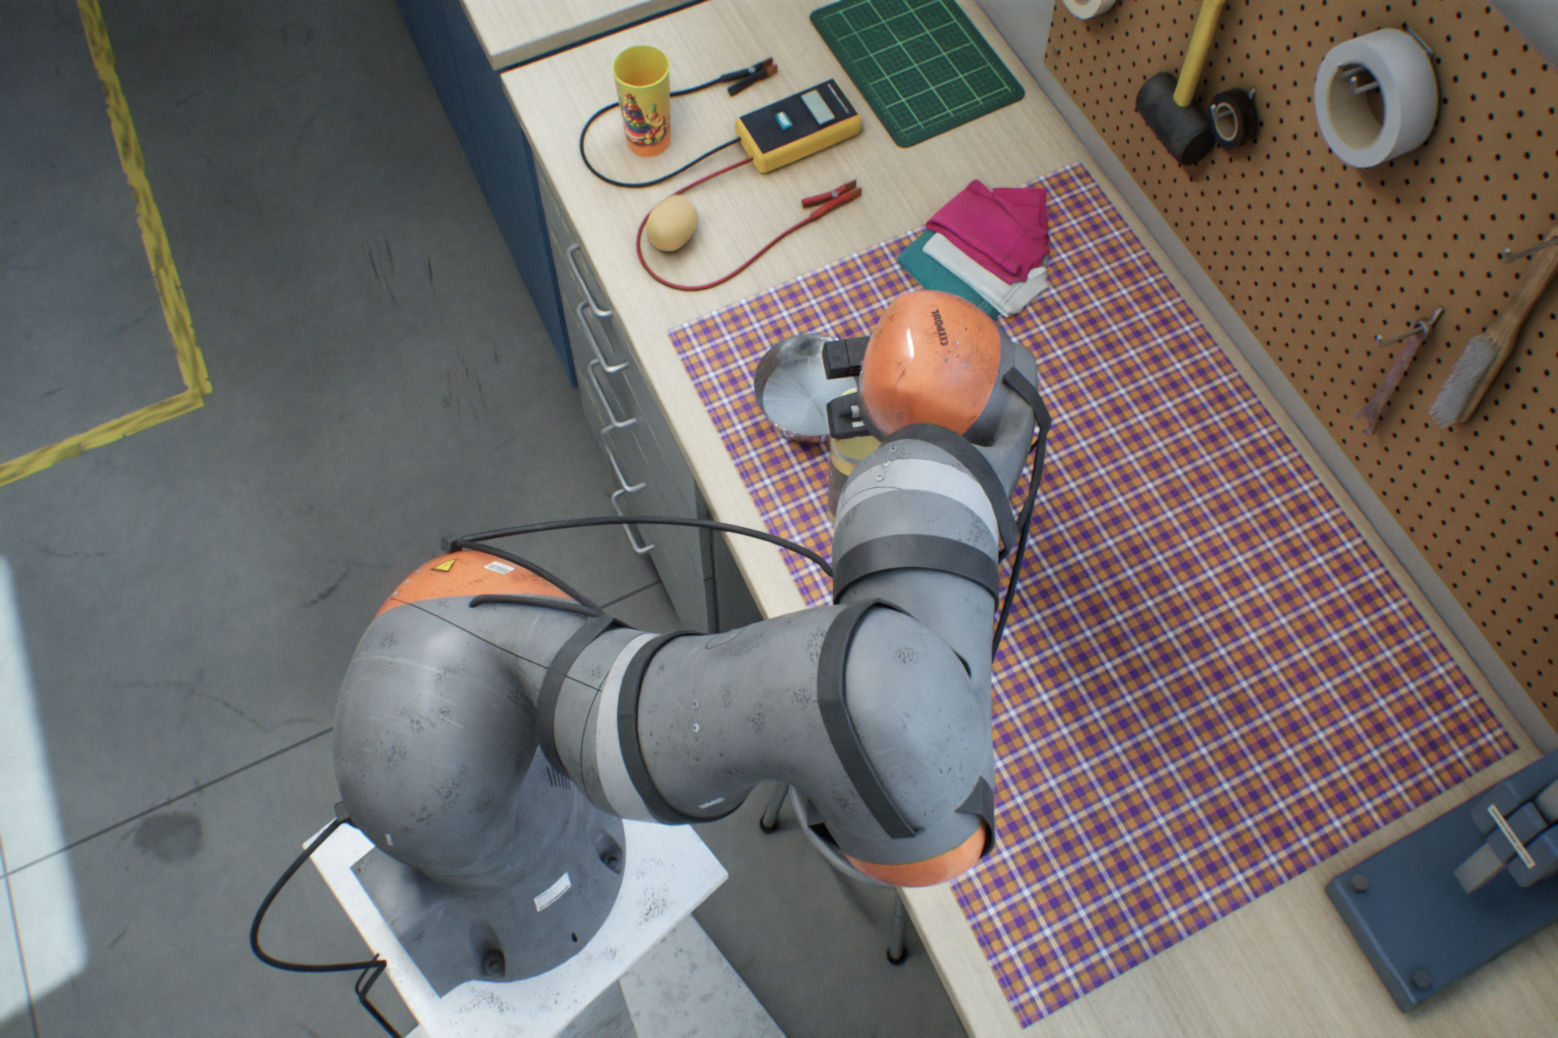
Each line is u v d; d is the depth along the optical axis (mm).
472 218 3180
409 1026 2319
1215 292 1861
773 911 2407
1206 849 1523
